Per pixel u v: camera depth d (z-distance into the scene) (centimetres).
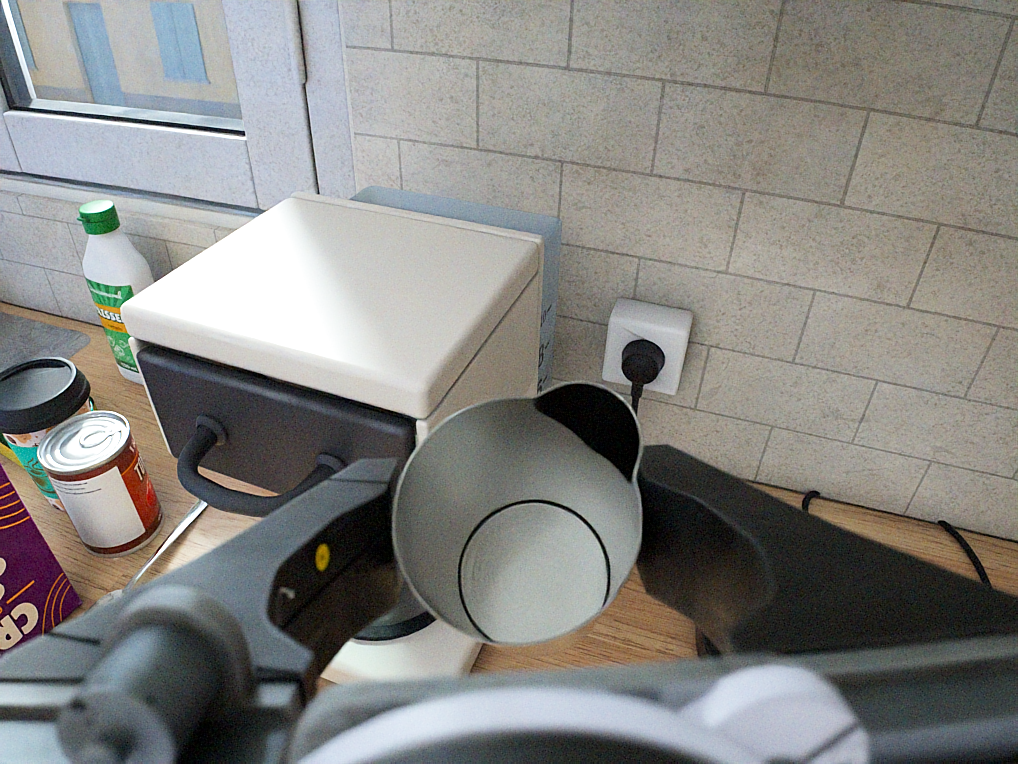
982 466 61.7
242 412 37.0
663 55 50.8
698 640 55.4
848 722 5.6
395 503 14.2
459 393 36.3
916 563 9.8
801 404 64.2
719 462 71.0
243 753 7.2
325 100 63.1
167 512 65.5
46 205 80.3
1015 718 7.0
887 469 65.2
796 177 52.8
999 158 47.3
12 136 77.9
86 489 55.8
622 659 55.1
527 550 23.1
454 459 16.9
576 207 60.0
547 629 22.1
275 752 7.2
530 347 47.4
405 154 62.1
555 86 54.6
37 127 75.9
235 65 63.8
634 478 14.1
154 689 6.5
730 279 59.4
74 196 79.6
